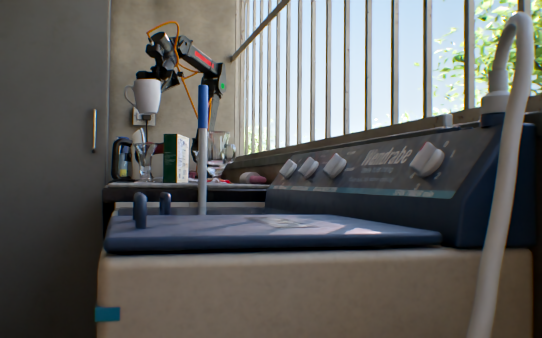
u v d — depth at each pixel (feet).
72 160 6.802
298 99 5.208
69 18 6.834
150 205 4.294
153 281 1.563
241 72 7.784
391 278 1.760
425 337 1.787
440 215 1.947
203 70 6.643
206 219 2.322
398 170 2.435
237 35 8.170
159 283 1.567
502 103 1.995
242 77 7.786
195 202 4.392
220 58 8.314
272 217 2.468
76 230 6.795
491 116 2.008
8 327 6.565
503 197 1.480
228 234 1.673
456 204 1.866
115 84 7.896
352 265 1.725
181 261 1.592
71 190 6.790
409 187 2.229
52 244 6.717
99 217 6.870
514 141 1.548
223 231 1.772
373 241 1.768
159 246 1.590
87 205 6.836
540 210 1.967
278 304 1.658
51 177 6.733
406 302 1.772
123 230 1.771
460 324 1.822
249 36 7.196
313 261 1.694
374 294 1.743
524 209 1.900
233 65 8.364
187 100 8.164
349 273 1.722
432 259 1.802
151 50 5.656
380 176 2.560
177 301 1.579
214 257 1.626
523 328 1.887
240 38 7.825
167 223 2.082
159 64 5.831
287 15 5.599
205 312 1.600
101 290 1.537
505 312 1.870
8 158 6.610
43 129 6.722
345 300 1.716
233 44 8.372
